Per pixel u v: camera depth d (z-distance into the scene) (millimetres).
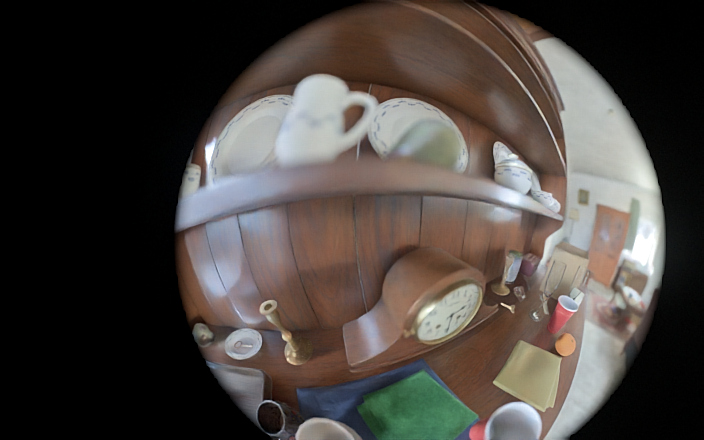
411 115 224
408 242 324
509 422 56
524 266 611
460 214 372
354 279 286
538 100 232
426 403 135
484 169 370
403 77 148
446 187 96
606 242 1275
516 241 607
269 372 87
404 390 161
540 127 208
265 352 122
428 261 256
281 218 175
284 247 191
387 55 85
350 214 247
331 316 279
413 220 314
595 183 1460
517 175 198
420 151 114
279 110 87
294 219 191
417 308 202
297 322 231
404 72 133
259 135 84
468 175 102
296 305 225
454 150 118
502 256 564
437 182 92
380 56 85
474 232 420
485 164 367
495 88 142
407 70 128
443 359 244
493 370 195
